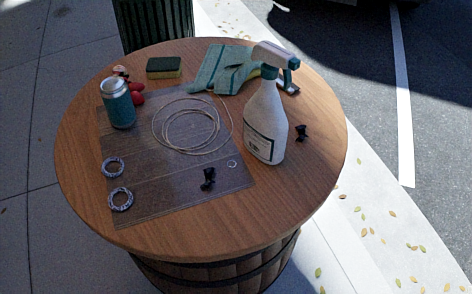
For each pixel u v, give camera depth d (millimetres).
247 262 826
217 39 1039
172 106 824
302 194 659
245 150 734
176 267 807
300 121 796
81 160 708
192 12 2007
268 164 708
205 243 587
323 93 867
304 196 656
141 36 1934
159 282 937
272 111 607
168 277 856
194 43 1023
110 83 699
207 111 813
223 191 660
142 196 649
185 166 701
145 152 724
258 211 633
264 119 624
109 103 698
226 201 647
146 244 582
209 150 731
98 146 736
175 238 592
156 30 1905
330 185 673
